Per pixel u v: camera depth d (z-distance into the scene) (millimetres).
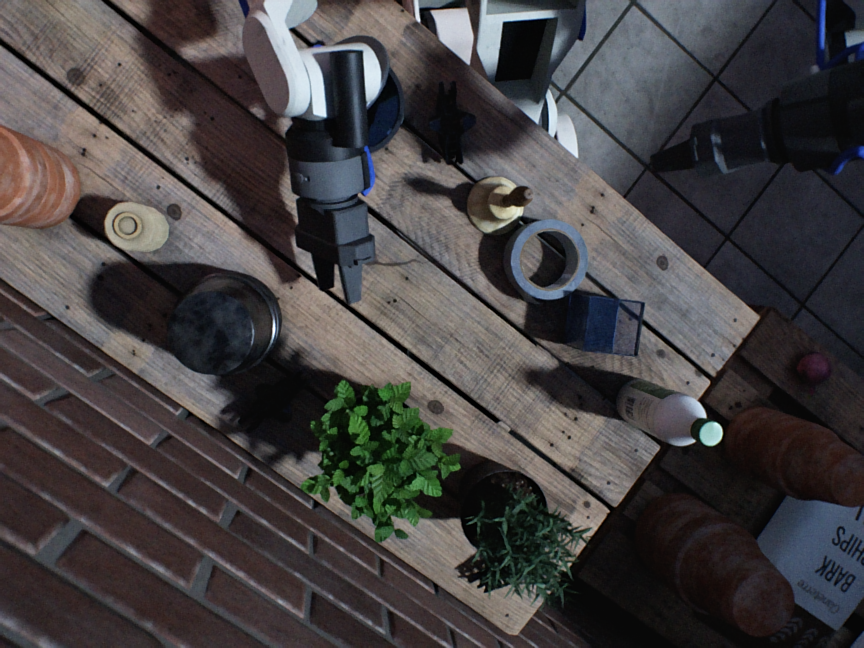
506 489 882
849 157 583
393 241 938
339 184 747
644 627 1953
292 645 599
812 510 1578
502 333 971
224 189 901
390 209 933
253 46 702
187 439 861
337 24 902
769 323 1605
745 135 646
